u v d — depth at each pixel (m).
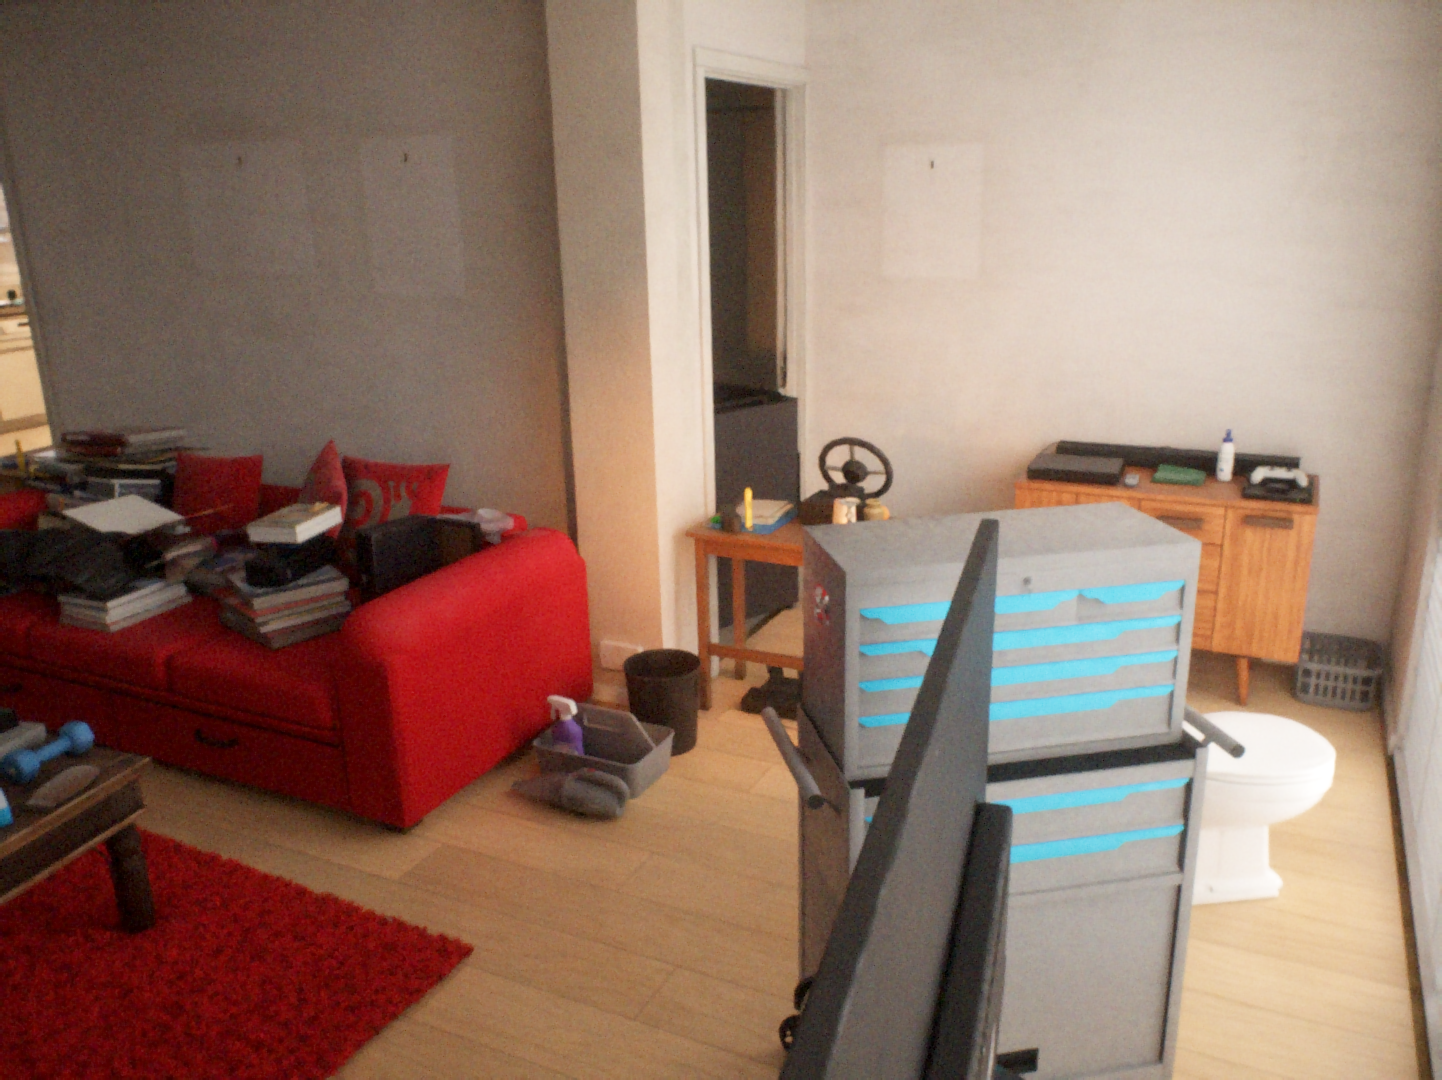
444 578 3.191
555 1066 2.304
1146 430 4.073
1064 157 3.946
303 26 3.917
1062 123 3.920
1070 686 1.926
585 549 3.781
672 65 3.398
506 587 3.327
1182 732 2.001
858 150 4.248
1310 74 3.572
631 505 3.654
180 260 4.475
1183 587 1.910
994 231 4.115
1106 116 3.855
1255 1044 2.318
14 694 3.713
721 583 4.449
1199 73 3.702
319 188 4.078
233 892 2.863
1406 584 3.647
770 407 4.427
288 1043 2.336
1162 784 1.938
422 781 3.081
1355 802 3.197
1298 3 3.535
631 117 3.290
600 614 3.827
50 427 5.084
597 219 3.428
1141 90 3.788
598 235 3.441
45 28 4.452
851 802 1.826
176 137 4.309
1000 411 4.282
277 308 4.322
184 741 3.385
